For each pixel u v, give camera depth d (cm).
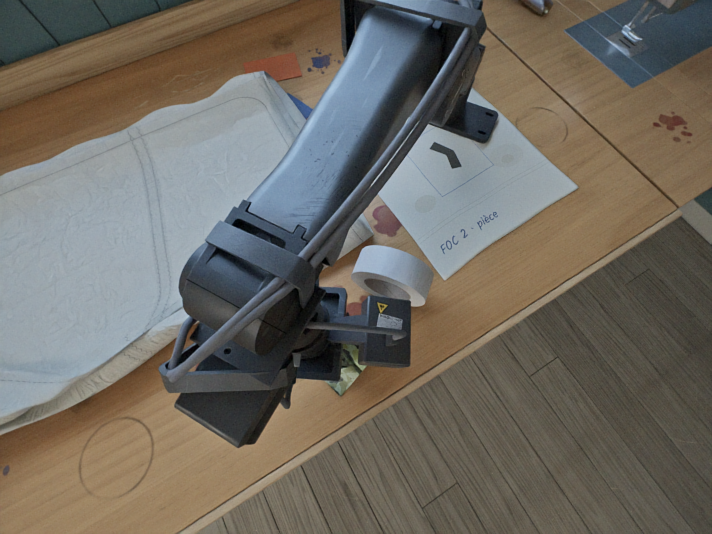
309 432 42.6
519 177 56.5
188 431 42.7
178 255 50.2
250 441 23.3
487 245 51.9
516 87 64.1
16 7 54.4
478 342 46.7
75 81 64.2
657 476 109.4
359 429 114.4
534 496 107.4
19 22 56.0
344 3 22.3
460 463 110.8
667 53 67.4
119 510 39.6
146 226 52.0
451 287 49.6
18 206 52.3
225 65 66.3
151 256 50.1
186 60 66.8
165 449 42.0
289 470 41.2
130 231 51.7
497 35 69.6
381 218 53.8
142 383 44.8
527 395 118.4
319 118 20.0
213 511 39.7
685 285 133.0
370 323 31.1
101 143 53.6
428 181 56.2
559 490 108.0
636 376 120.6
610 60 66.7
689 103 62.7
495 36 70.0
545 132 60.1
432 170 57.0
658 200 55.0
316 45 68.3
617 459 111.1
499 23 70.9
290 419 43.2
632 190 55.7
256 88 58.1
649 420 115.4
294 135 57.9
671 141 59.5
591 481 108.9
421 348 46.4
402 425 114.9
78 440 42.3
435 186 55.8
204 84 64.4
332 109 20.1
